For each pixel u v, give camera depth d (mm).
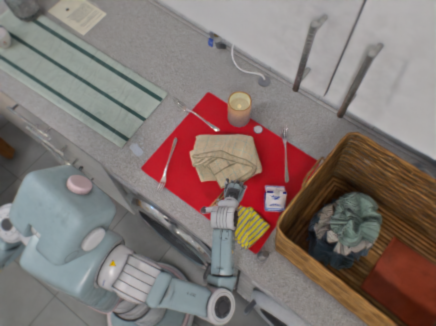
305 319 1146
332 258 1150
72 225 705
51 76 1481
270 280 1187
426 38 571
